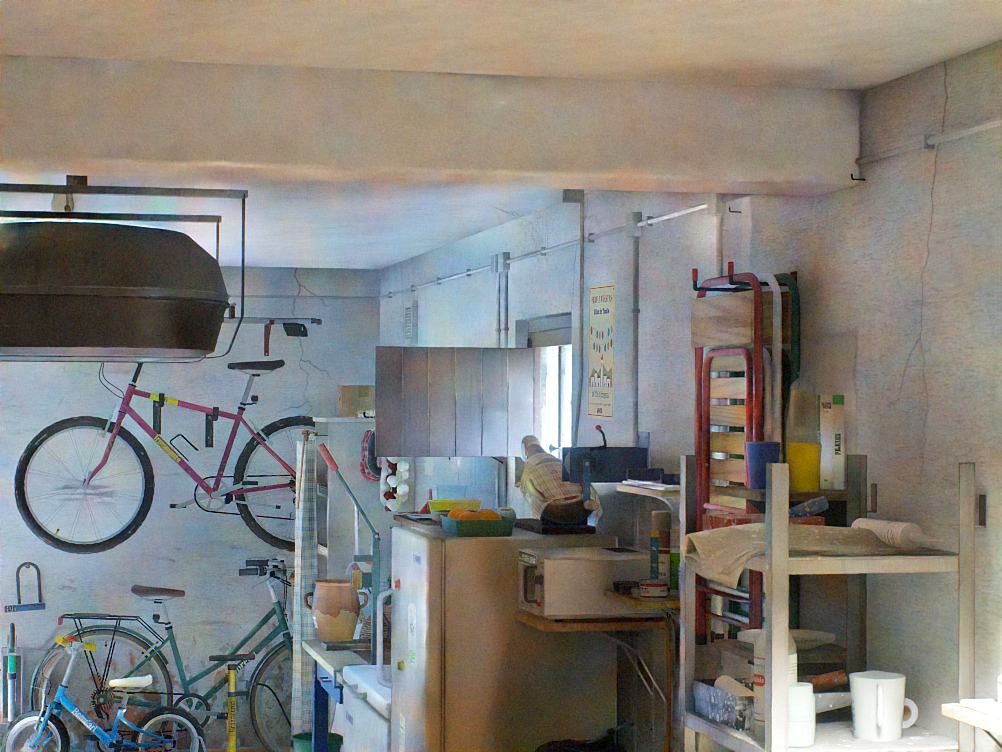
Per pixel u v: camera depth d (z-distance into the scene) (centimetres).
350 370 1032.2
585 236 648.9
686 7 343.3
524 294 729.6
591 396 638.8
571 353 664.9
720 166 424.3
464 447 723.1
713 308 482.6
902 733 386.2
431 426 719.2
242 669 1018.4
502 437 727.7
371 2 340.2
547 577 545.6
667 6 342.5
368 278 1034.8
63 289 451.8
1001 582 367.8
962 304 384.1
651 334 578.4
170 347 464.2
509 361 728.9
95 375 1004.2
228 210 718.6
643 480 554.7
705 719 402.0
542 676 590.5
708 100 423.9
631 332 597.9
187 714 969.9
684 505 413.1
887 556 369.2
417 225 780.3
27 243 455.9
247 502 982.8
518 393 729.8
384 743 646.1
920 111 403.0
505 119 414.2
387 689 673.4
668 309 563.0
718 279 482.1
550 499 595.7
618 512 609.9
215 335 487.8
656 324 573.8
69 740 954.4
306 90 405.3
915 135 405.2
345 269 1032.3
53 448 999.4
